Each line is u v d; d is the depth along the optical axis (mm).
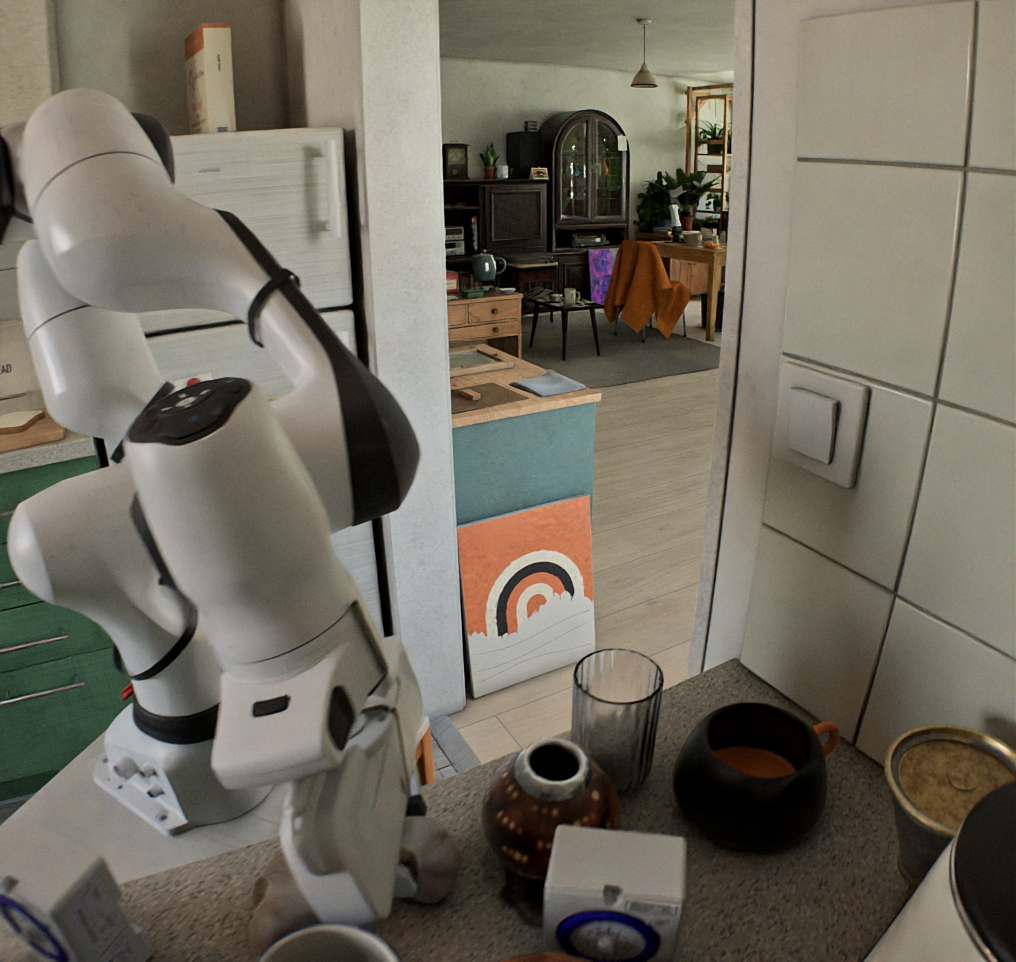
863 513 523
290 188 1350
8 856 346
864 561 529
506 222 6802
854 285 491
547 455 1928
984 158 382
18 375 1460
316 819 341
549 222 7096
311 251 1412
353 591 389
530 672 2051
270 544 343
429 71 1345
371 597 1744
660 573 2587
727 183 8473
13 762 1446
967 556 448
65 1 1470
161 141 608
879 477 504
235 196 1305
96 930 347
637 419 4160
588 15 4681
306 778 350
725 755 555
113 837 680
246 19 1697
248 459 337
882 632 524
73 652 1450
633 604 2406
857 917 416
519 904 446
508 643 1993
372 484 449
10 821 681
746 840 466
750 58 528
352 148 1411
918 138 417
